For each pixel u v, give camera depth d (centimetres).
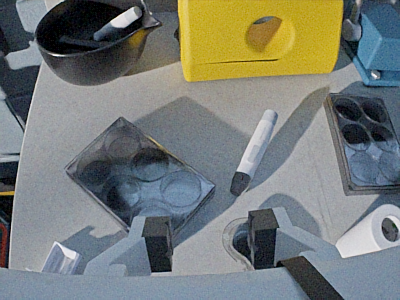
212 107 37.0
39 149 33.4
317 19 34.1
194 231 29.4
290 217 30.3
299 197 31.5
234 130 35.4
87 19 39.8
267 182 32.2
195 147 34.1
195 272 27.4
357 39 39.5
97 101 37.1
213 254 28.3
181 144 34.3
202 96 37.8
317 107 37.7
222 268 27.6
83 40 36.9
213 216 30.2
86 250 27.9
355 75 41.3
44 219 29.2
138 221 12.4
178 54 41.6
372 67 39.7
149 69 40.0
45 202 30.2
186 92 38.1
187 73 36.7
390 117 37.6
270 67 37.6
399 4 47.0
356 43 41.1
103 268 9.6
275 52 36.5
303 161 33.7
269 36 37.9
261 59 36.4
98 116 35.9
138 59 36.9
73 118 35.7
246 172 30.6
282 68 38.0
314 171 33.1
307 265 7.9
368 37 37.8
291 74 39.4
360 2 35.5
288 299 7.0
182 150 33.9
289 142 34.9
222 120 36.1
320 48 36.5
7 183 84.2
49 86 38.4
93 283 7.9
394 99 39.5
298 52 36.4
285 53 36.4
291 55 36.6
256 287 7.5
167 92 38.0
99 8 39.1
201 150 34.0
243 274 8.1
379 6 39.6
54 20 35.7
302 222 30.1
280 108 37.3
